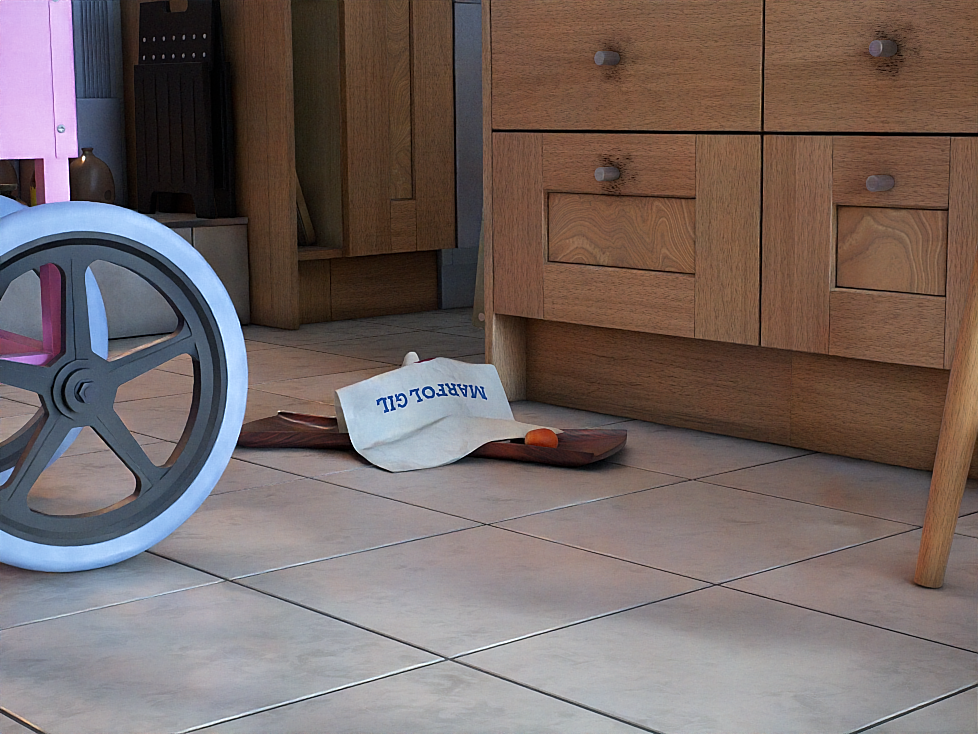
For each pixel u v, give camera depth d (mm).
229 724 1312
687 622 1557
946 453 1636
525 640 1510
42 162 1712
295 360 3173
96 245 1708
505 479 2154
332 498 2059
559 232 2539
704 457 2275
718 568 1735
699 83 2299
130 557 1800
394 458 2239
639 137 2390
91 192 3475
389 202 3717
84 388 1695
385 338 3457
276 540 1863
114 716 1331
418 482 2142
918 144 2055
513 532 1889
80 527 1733
